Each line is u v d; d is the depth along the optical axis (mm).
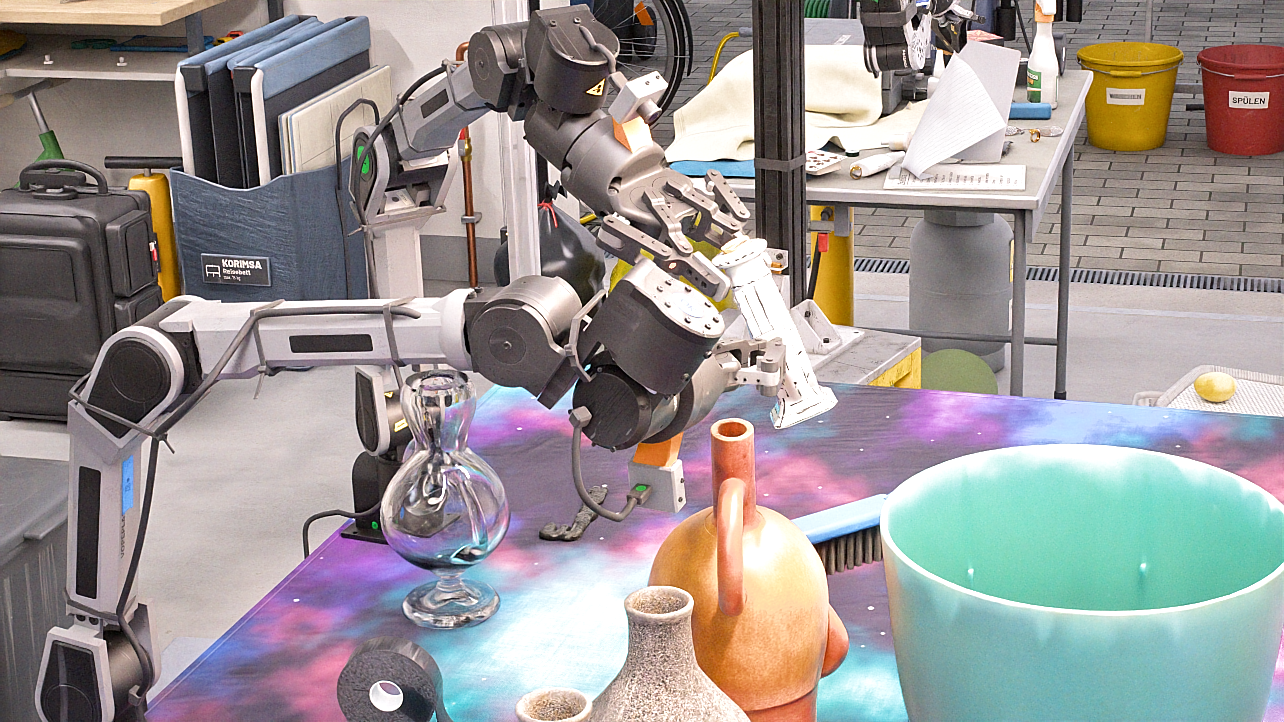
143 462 4377
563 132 1691
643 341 1365
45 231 4436
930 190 3506
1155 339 4888
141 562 3910
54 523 2901
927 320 4664
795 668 1670
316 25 5174
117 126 5625
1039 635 1439
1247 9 8665
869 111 3949
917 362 3512
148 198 4589
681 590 1518
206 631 3634
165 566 3890
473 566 2090
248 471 4312
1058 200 6034
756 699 1668
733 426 1640
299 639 1953
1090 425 2390
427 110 1885
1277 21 8405
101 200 4480
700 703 1505
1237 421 2386
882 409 2459
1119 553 1708
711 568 1642
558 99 1673
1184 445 2325
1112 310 5093
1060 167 3913
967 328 4631
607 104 7396
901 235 5754
